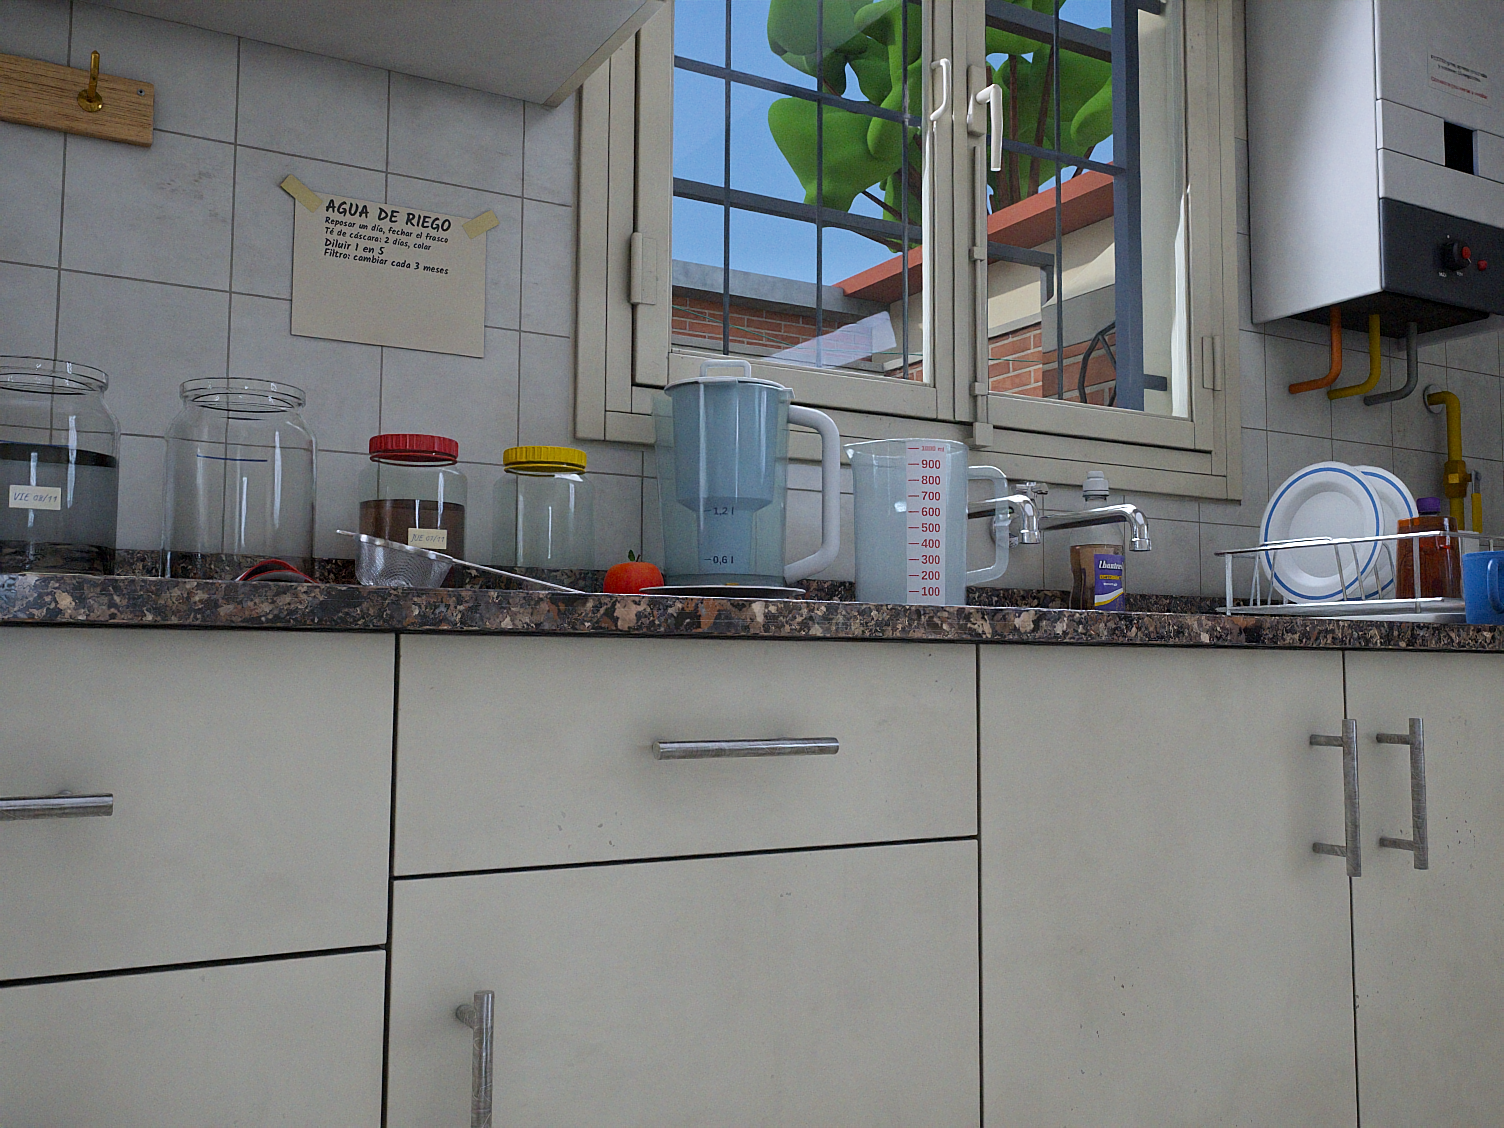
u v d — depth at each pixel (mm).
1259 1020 1174
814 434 1661
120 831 747
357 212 1410
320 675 805
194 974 760
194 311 1327
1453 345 2328
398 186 1436
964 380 1767
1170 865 1135
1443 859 1312
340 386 1391
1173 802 1141
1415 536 1560
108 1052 737
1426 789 1307
